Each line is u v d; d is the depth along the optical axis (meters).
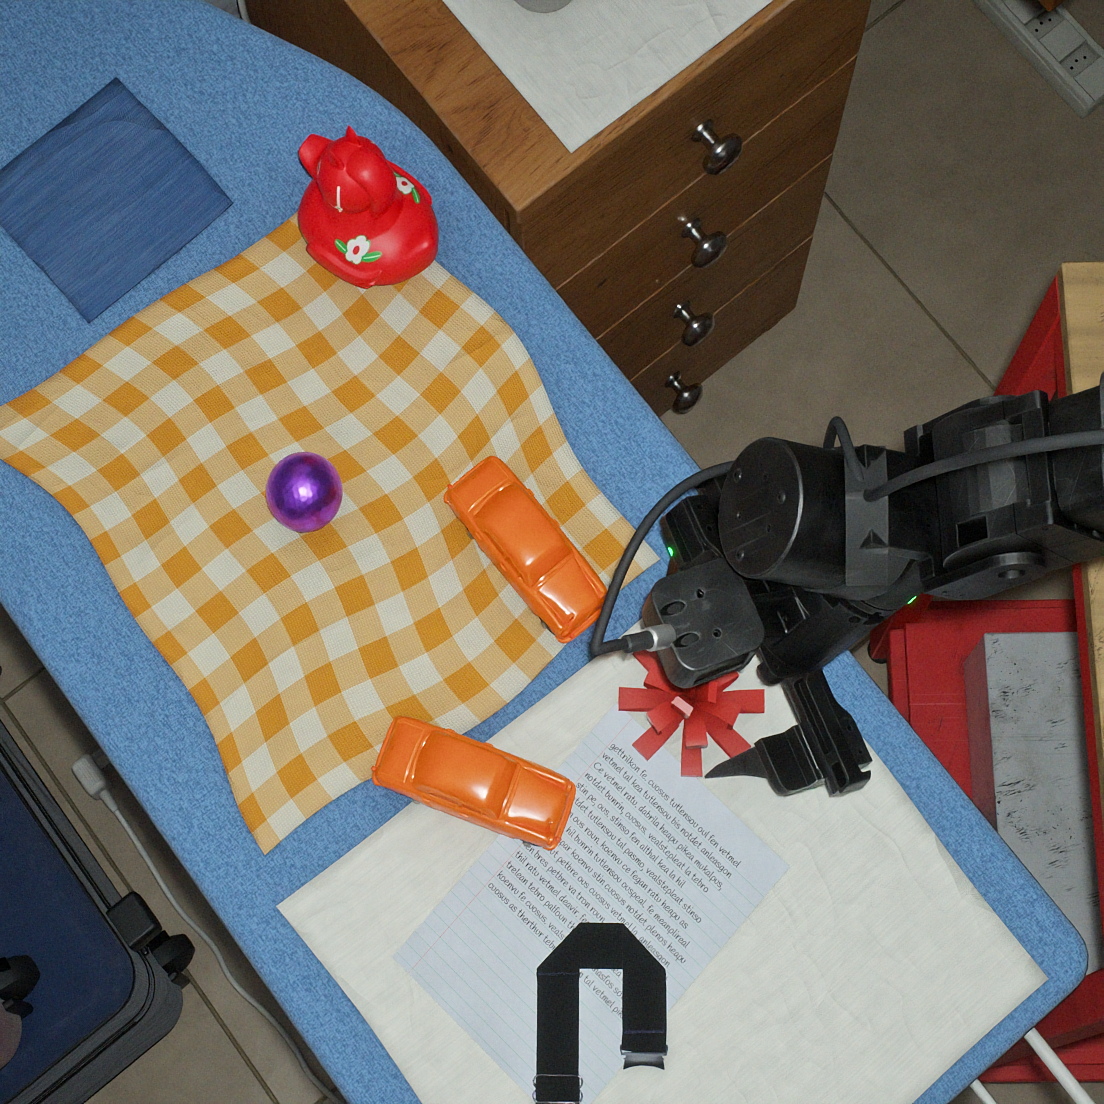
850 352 2.092
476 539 1.120
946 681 1.840
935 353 2.090
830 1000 1.066
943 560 0.907
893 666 1.863
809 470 0.909
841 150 2.156
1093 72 2.137
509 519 1.101
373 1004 1.069
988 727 1.735
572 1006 1.064
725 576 0.968
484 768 1.064
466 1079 1.058
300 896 1.086
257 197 1.203
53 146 1.214
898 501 0.922
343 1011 1.070
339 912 1.083
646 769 1.102
